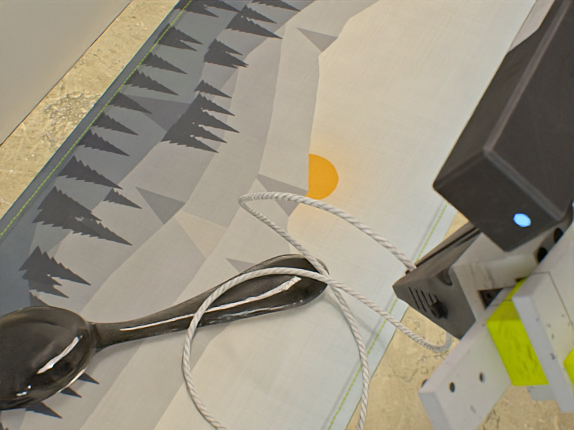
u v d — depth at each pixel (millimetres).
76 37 706
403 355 601
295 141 681
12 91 664
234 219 646
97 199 651
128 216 644
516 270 394
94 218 643
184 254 630
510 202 344
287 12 746
